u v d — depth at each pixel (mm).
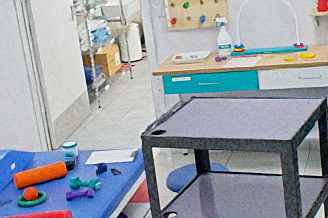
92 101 7970
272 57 5386
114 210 4181
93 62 7570
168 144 3232
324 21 5520
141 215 4781
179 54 5738
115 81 8654
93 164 4666
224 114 3431
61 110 6786
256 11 5627
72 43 7184
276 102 3503
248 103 3544
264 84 5265
